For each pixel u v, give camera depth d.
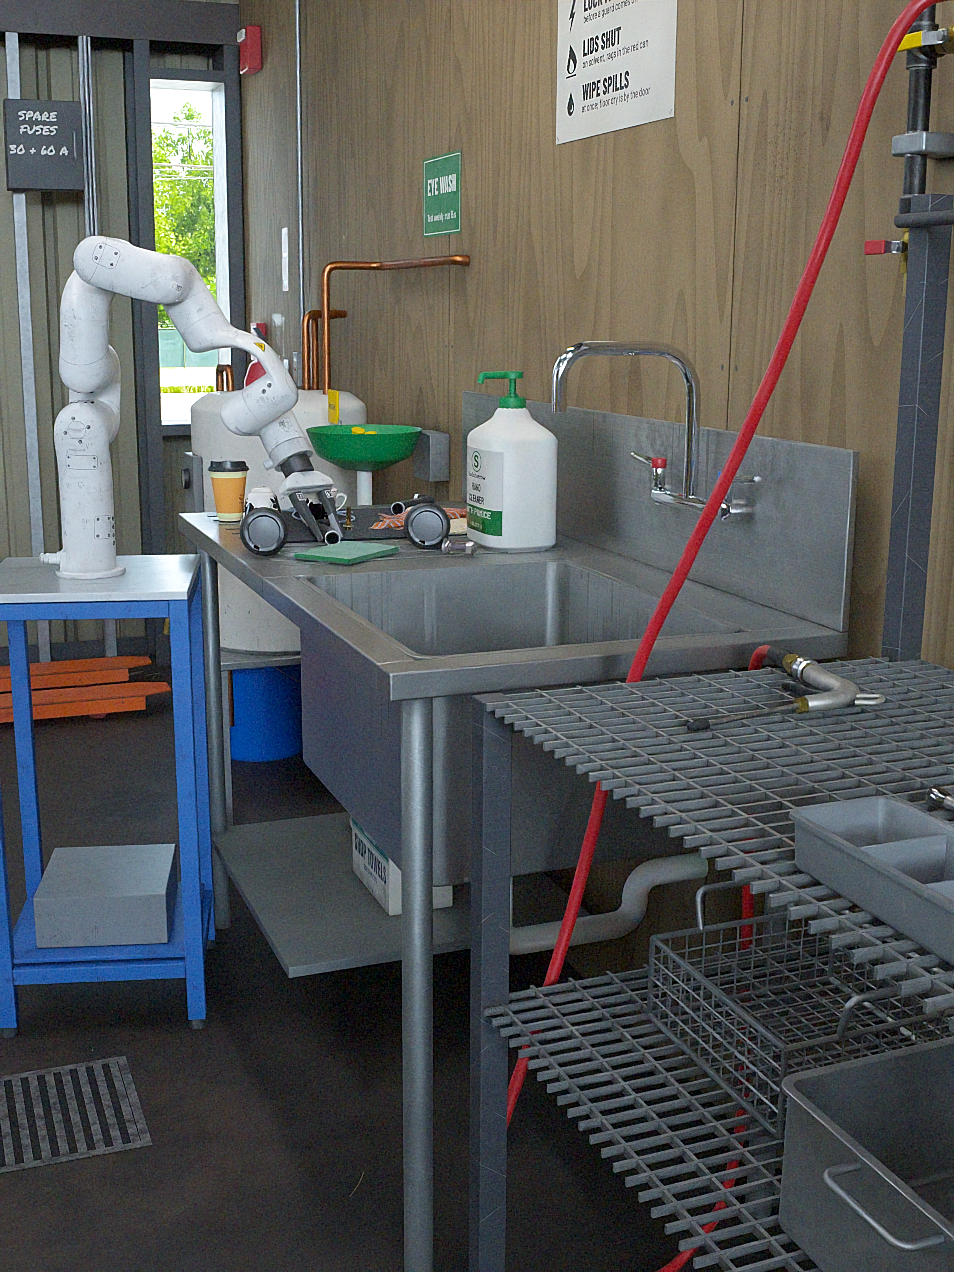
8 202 4.971
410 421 3.555
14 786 3.974
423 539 2.485
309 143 4.221
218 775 2.995
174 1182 2.169
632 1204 2.126
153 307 5.042
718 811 1.206
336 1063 2.526
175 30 4.867
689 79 2.197
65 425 2.497
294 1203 2.122
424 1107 1.829
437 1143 2.283
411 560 2.389
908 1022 1.379
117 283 2.389
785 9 1.946
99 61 4.985
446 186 3.199
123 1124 2.322
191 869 2.568
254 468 3.466
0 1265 1.966
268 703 4.174
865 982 1.611
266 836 3.012
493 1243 1.687
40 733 4.473
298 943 2.504
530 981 2.846
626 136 2.401
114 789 3.959
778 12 1.962
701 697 1.563
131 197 5.115
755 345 2.088
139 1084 2.447
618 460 2.429
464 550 2.418
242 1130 2.313
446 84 3.154
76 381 2.495
